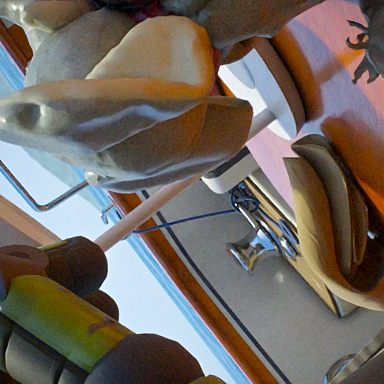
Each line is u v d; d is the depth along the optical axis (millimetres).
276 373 3456
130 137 421
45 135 369
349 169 770
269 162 1058
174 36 396
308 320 3534
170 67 392
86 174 509
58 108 360
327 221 790
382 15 444
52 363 144
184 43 391
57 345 145
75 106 359
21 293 150
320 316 3527
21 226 783
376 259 839
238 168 3064
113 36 415
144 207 789
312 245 790
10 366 149
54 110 360
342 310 3433
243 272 3739
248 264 3450
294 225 3069
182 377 140
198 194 3525
